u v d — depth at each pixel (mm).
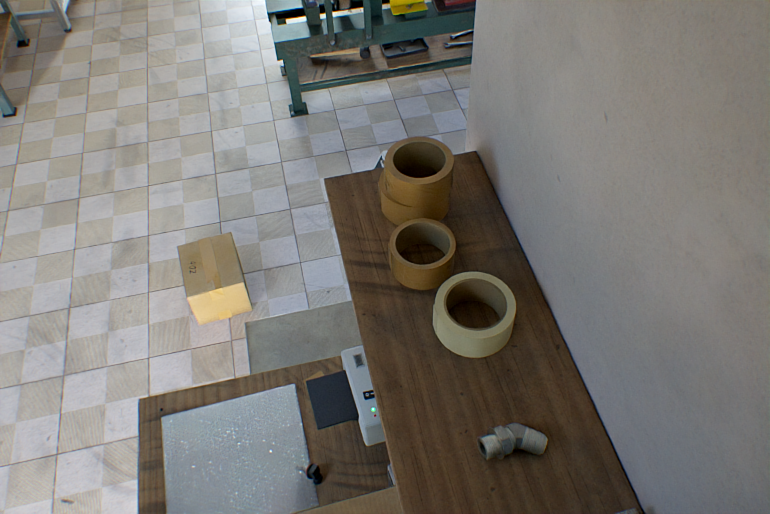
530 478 786
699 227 548
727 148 494
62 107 3497
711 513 616
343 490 1402
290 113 3392
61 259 2853
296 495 1398
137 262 2829
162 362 2522
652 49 565
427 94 3468
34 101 3536
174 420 1513
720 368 557
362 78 3350
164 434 1493
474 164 1117
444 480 787
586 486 778
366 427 1380
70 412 2405
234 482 1420
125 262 2831
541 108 828
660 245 613
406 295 955
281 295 2698
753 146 466
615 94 641
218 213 2990
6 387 2477
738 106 473
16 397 2450
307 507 1382
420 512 765
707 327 564
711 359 568
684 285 587
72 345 2582
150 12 4040
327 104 3443
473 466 797
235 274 2534
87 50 3812
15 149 3302
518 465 796
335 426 1491
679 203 570
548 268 912
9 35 3933
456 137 3255
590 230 756
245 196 3051
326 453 1453
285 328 2499
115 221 2980
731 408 553
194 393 1553
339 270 2768
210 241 2640
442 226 971
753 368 514
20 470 2277
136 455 2297
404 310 939
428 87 3504
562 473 788
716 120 500
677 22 524
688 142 540
